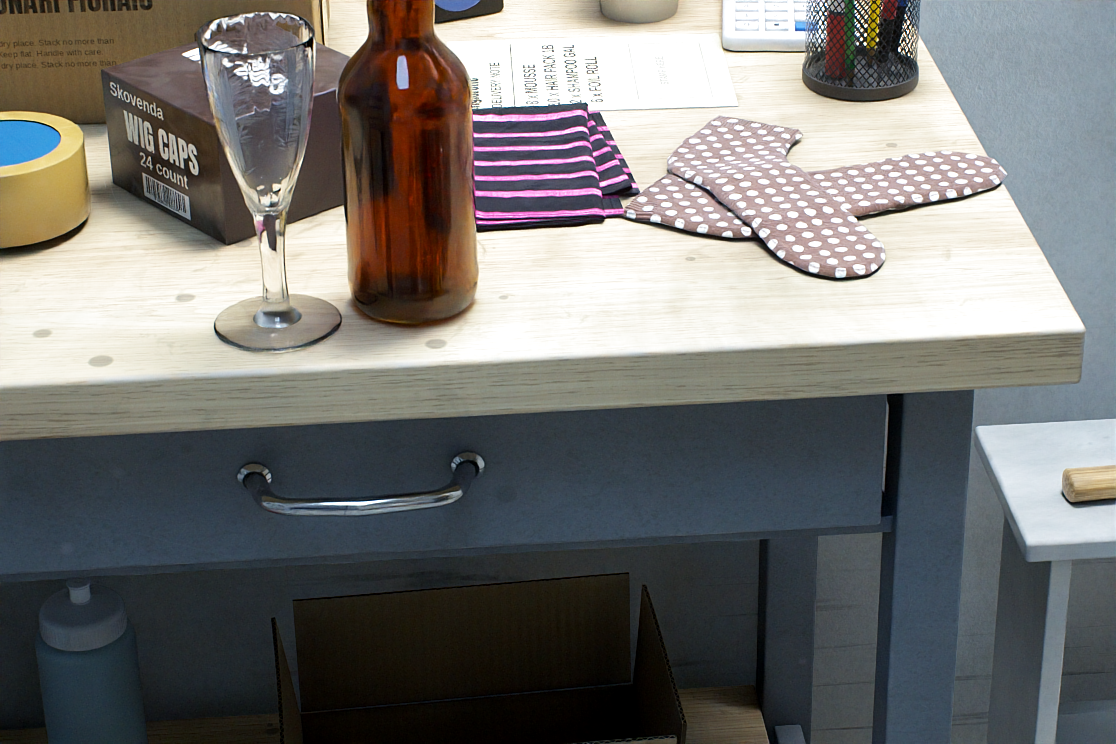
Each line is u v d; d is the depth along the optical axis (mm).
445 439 1544
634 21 1924
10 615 2265
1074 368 1492
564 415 1543
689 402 1482
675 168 1666
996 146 2130
